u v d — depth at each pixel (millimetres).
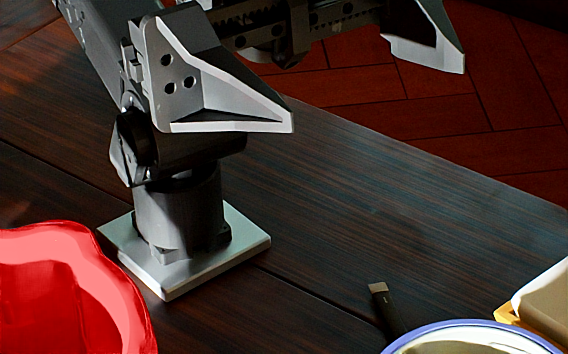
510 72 2494
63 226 721
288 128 589
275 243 950
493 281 908
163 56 631
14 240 714
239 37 656
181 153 843
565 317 843
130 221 958
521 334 749
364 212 973
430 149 2313
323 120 1068
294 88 2482
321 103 2439
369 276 917
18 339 743
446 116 2390
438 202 979
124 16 894
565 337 794
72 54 1164
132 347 645
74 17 926
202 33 616
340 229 959
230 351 865
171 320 891
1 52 1173
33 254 719
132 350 643
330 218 969
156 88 631
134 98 843
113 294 680
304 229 961
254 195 995
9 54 1169
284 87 2486
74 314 738
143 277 916
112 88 897
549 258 924
